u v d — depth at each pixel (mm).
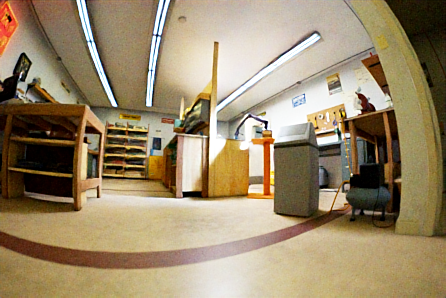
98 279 351
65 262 355
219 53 3071
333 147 2998
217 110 6273
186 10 1939
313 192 1306
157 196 2238
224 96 5166
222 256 665
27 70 1260
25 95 1424
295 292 384
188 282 455
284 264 570
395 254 404
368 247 550
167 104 5713
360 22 1681
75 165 1013
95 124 1411
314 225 1018
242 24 2272
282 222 1159
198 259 627
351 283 352
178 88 4558
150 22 1978
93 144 5140
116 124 5324
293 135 1422
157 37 2415
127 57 2886
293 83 4131
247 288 433
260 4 1830
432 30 867
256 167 4859
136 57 2946
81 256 441
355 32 1938
